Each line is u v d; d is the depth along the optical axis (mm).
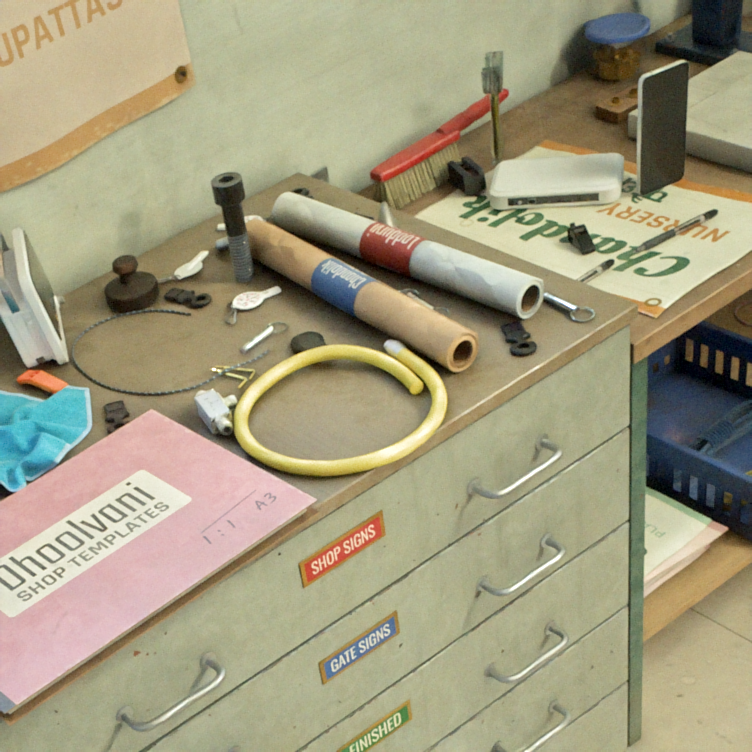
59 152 1835
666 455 2332
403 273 1786
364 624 1653
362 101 2107
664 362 2677
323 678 1653
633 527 1996
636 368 1819
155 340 1804
